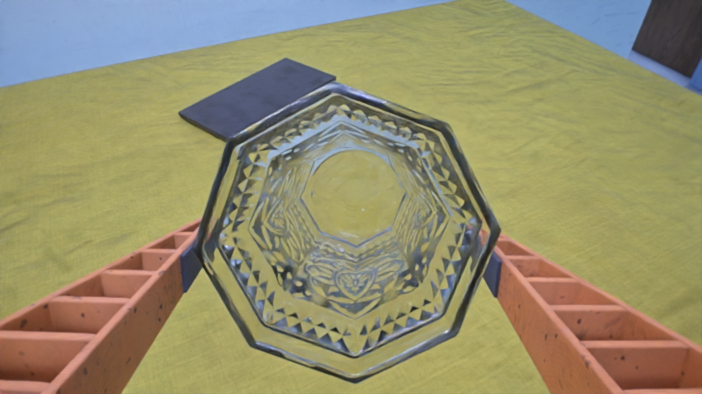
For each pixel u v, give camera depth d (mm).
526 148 763
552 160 739
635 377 86
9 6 962
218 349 487
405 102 871
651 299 537
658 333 91
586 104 873
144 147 757
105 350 84
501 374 468
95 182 690
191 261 129
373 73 958
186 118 801
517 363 477
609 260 582
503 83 931
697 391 72
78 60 1089
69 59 1078
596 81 943
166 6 1100
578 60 1016
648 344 85
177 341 493
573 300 113
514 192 680
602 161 738
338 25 1150
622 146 770
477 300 536
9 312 516
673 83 943
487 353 485
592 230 622
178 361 476
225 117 794
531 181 699
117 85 915
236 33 1216
